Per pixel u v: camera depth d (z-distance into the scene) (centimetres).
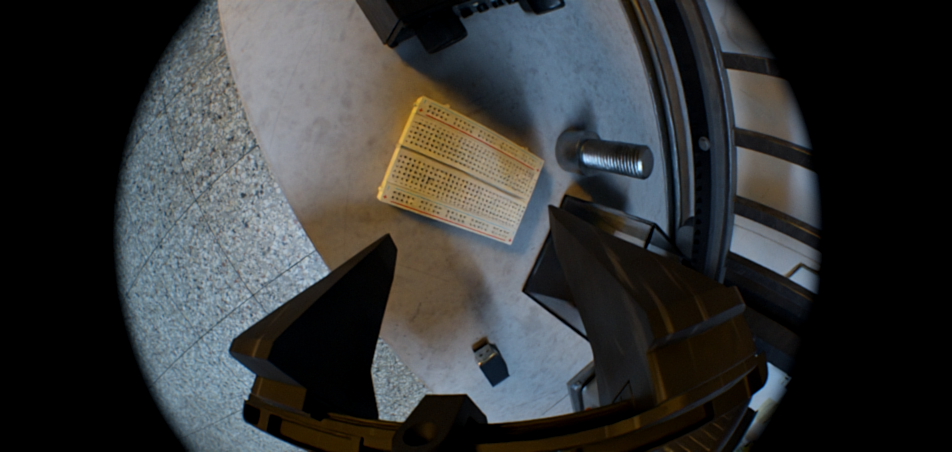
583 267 7.9
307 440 6.2
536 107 16.8
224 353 56.3
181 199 42.3
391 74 12.7
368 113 12.9
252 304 58.9
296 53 10.1
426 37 10.5
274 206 56.6
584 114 18.7
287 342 6.3
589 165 16.8
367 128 13.1
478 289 18.8
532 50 15.5
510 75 15.5
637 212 24.9
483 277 18.7
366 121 13.0
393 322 16.8
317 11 9.7
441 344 18.9
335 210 13.6
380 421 6.3
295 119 11.3
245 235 54.5
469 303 18.8
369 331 10.1
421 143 13.6
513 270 19.6
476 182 15.5
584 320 8.8
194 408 50.1
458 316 18.8
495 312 20.1
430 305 17.6
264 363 5.7
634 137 21.9
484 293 19.1
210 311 52.4
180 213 42.9
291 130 11.4
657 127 23.3
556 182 19.1
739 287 24.1
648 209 25.8
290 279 62.8
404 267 16.2
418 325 17.6
